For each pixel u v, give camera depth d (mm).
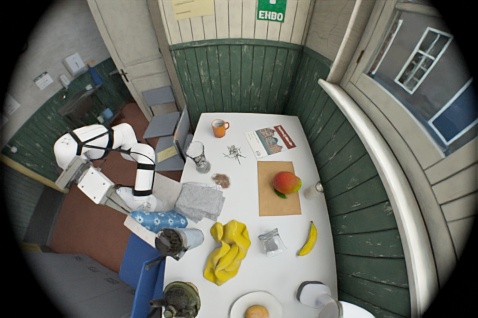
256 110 1308
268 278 363
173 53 784
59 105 866
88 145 204
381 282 163
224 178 620
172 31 637
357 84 435
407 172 228
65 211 879
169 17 548
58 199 941
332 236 473
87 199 1072
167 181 697
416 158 200
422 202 161
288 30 648
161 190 662
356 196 381
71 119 1127
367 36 294
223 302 303
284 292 323
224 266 356
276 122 871
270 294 312
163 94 1187
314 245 410
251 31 679
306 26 601
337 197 495
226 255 377
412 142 213
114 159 1493
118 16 527
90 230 855
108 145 288
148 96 1159
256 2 510
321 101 637
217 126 780
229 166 662
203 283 345
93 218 950
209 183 604
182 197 494
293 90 1039
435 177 133
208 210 491
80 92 1198
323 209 523
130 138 391
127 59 908
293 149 733
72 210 923
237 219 509
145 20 642
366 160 349
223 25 643
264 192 578
